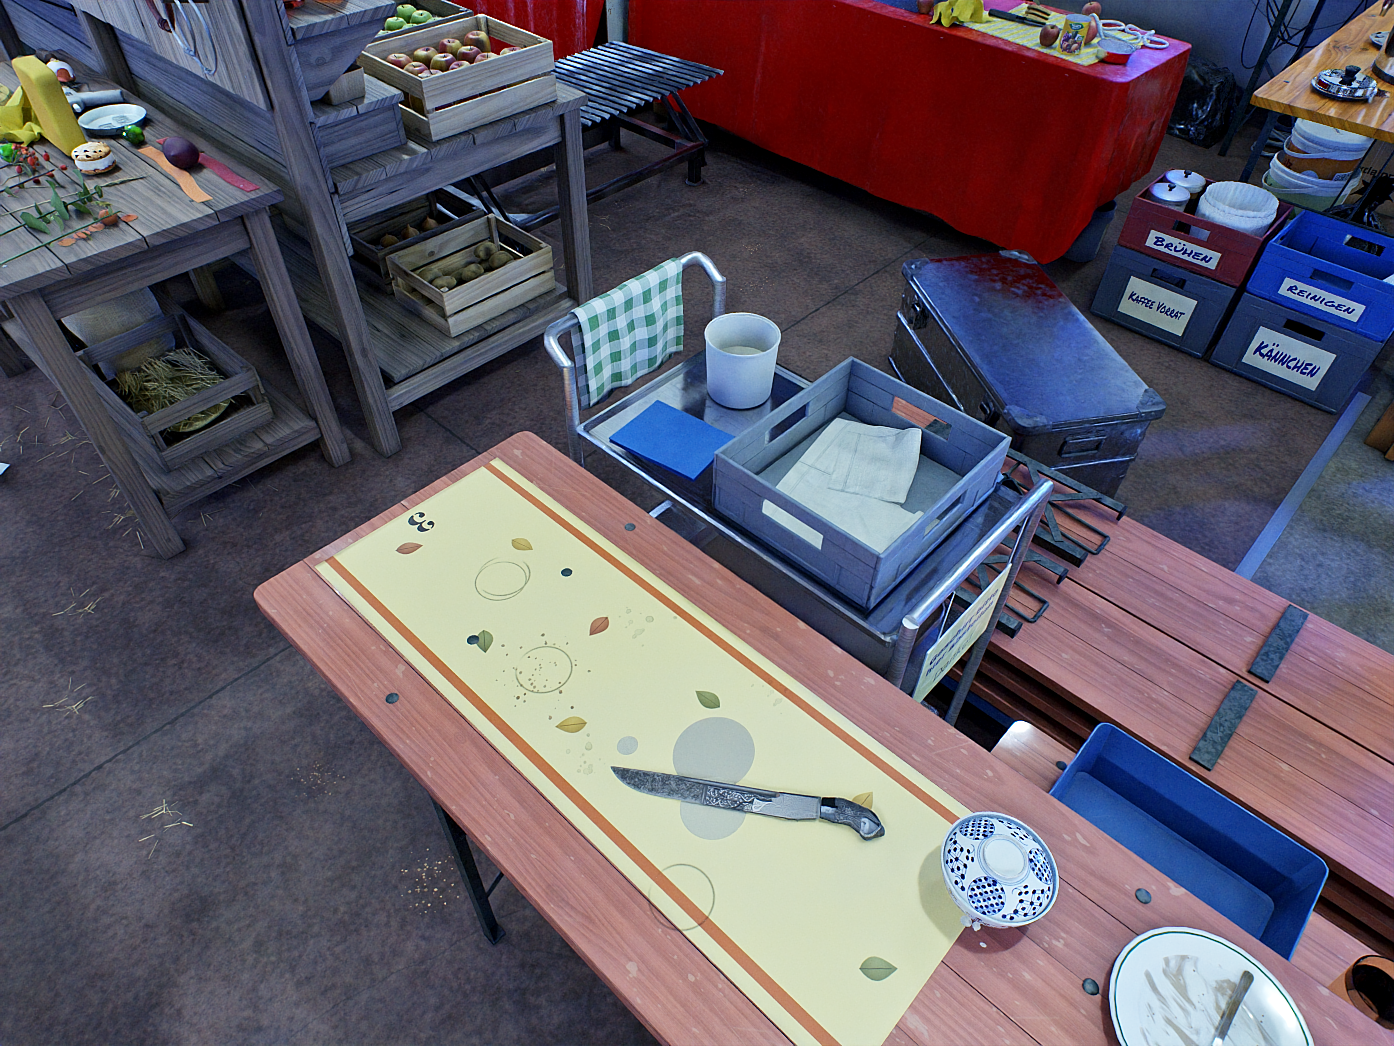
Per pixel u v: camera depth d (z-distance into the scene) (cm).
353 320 229.0
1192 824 130.0
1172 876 128.8
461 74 219.0
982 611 143.5
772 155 407.7
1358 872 143.9
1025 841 94.3
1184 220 281.8
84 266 179.5
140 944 165.9
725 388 155.0
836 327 311.4
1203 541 242.5
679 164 371.9
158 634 215.1
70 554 232.4
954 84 309.7
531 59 231.0
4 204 193.4
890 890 98.1
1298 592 230.4
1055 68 283.4
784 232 357.9
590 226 358.7
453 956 165.3
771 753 109.6
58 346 187.5
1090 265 343.8
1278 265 270.4
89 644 212.8
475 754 108.9
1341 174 329.2
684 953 93.2
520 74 230.9
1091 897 98.0
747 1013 89.4
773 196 379.5
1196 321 295.6
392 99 213.0
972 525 138.9
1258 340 285.2
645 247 347.8
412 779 189.9
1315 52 296.7
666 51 394.5
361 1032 156.3
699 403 158.9
